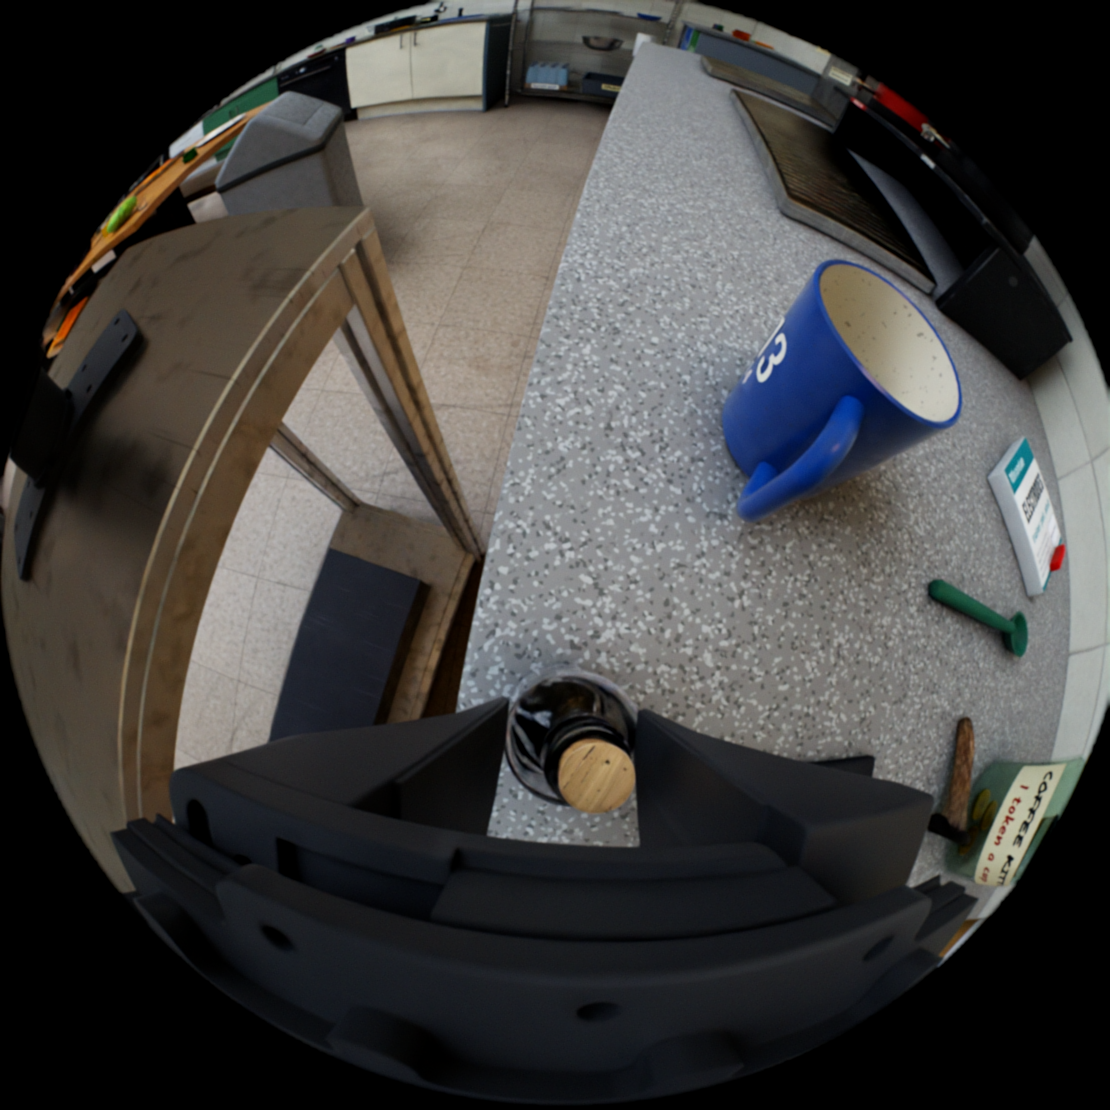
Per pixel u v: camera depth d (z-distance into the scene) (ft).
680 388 0.711
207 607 3.250
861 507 0.702
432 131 5.290
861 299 0.480
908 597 0.673
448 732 0.213
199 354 0.506
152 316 0.516
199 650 3.146
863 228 0.878
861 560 0.677
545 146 5.288
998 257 0.563
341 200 3.105
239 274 0.549
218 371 0.502
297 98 1.816
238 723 3.054
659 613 0.618
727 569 0.645
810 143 1.069
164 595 0.478
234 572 3.361
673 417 0.696
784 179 0.891
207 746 2.940
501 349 4.139
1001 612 0.702
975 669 0.659
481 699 0.567
